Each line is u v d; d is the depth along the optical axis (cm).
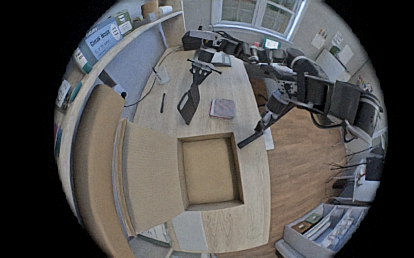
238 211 34.1
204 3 47.5
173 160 31.0
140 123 44.4
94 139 10.9
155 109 47.5
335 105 9.3
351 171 105.7
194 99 41.0
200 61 30.6
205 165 39.9
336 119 9.9
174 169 30.2
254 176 39.5
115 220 9.2
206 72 33.7
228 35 24.1
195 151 41.5
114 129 18.4
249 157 42.2
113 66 22.9
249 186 38.0
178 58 64.5
